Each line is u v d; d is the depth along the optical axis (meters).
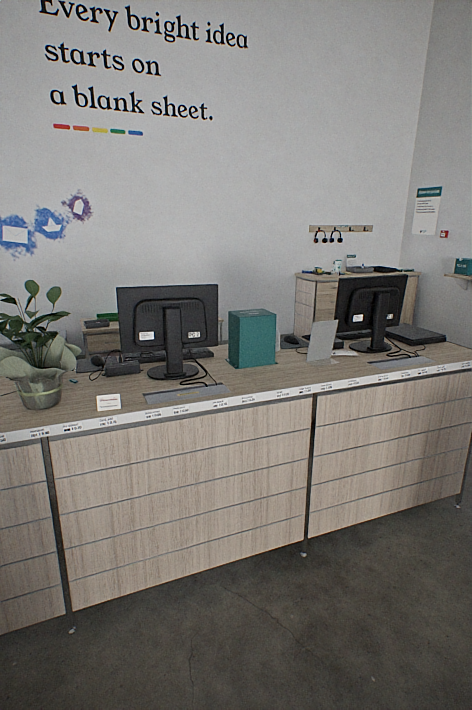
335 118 5.158
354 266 5.687
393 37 5.140
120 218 4.572
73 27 3.959
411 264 5.939
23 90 3.952
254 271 5.339
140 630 1.739
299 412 1.845
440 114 5.261
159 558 1.789
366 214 5.713
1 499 1.464
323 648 1.674
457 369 2.119
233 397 1.676
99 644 1.684
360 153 5.418
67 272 4.530
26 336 1.492
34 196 4.220
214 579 1.981
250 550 1.972
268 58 4.672
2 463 1.430
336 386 1.858
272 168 5.042
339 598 1.890
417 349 2.310
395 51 5.200
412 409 2.107
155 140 4.482
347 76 5.064
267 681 1.556
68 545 1.611
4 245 4.245
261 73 4.689
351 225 5.653
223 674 1.577
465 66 4.897
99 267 4.635
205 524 1.829
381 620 1.792
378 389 1.981
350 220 5.647
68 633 1.728
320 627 1.758
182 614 1.808
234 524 1.890
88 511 1.601
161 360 2.069
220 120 4.668
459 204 5.137
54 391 1.546
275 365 2.039
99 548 1.666
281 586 1.947
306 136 5.086
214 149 4.731
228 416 1.713
